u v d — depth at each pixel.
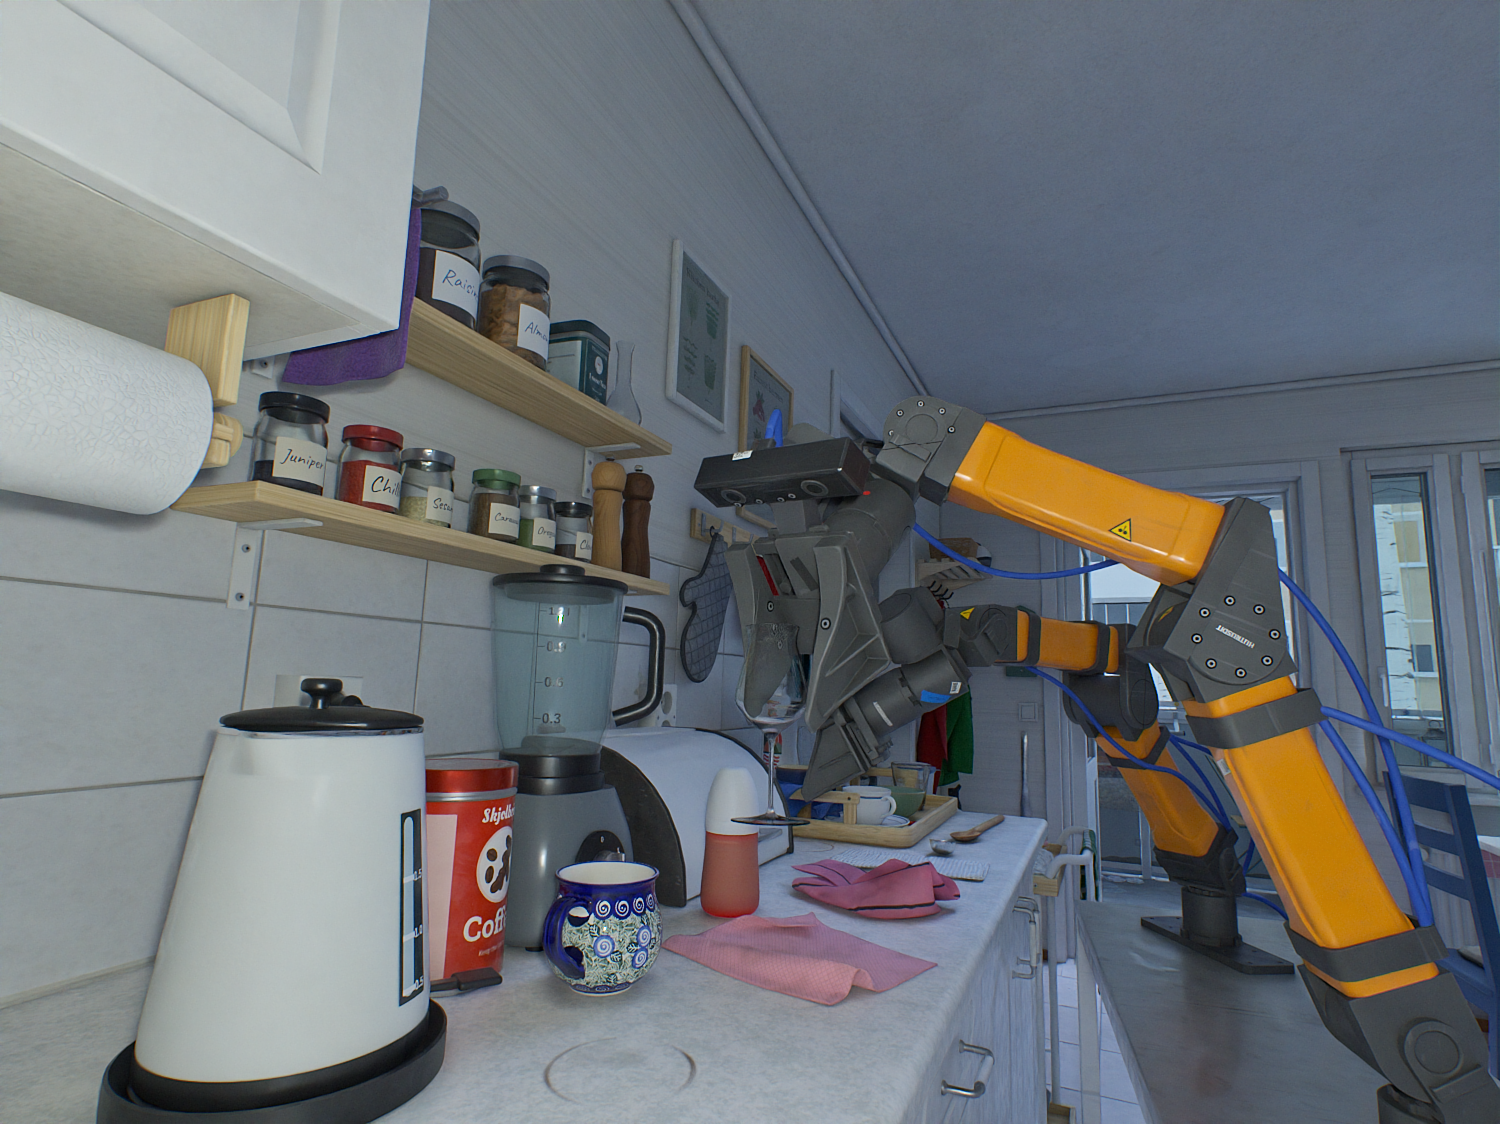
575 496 1.256
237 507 0.685
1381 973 0.500
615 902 0.633
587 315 1.302
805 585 0.562
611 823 0.815
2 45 0.341
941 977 0.701
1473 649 3.141
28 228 0.422
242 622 0.761
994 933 0.872
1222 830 1.036
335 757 0.476
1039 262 2.557
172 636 0.704
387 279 0.518
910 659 0.808
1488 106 1.848
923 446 0.595
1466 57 1.711
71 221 0.414
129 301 0.502
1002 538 3.865
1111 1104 2.298
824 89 1.847
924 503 3.685
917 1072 0.537
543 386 1.020
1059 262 2.554
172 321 0.501
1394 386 3.321
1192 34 1.667
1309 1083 0.685
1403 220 2.286
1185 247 2.449
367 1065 0.459
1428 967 0.499
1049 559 3.752
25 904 0.605
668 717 1.409
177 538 0.710
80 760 0.639
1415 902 0.501
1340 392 3.394
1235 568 0.539
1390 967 0.499
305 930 0.450
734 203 1.848
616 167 1.396
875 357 2.965
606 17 1.384
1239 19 1.628
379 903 0.478
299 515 0.712
